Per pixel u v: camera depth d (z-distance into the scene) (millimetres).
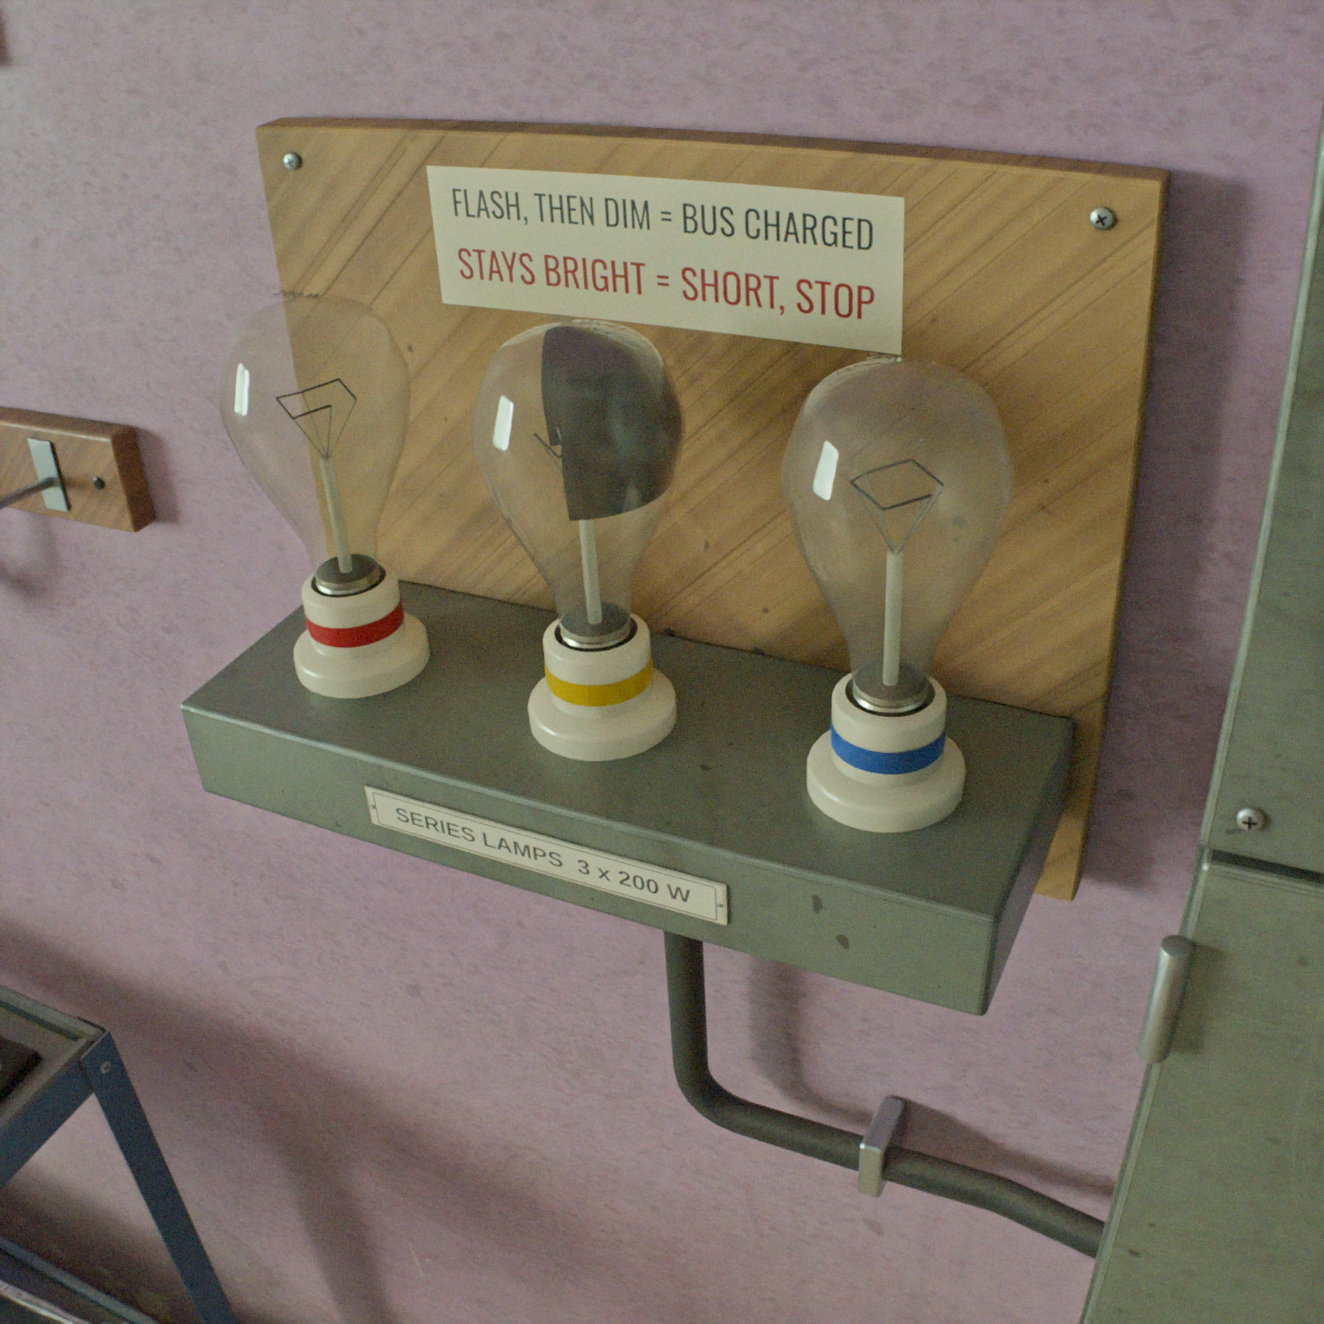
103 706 912
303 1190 1163
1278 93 442
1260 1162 413
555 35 541
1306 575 315
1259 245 471
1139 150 472
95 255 708
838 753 530
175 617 830
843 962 523
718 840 525
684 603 634
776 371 555
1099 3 452
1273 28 432
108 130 661
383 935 905
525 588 669
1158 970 384
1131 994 668
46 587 873
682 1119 873
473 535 666
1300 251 465
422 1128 1016
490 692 613
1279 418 300
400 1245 1139
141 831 971
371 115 596
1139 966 657
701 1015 759
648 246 549
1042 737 567
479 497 652
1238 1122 408
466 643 647
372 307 622
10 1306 1331
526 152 550
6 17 651
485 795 559
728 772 559
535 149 547
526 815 555
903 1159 753
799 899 516
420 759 576
